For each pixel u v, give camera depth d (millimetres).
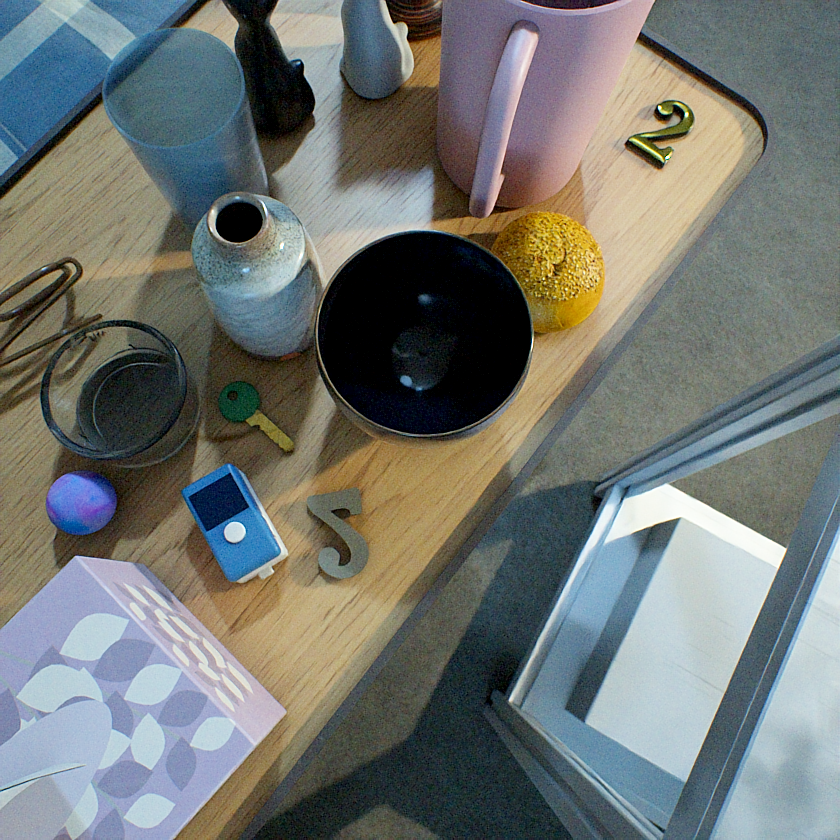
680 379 1204
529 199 437
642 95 470
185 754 293
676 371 1208
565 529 1142
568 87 337
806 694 367
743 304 1238
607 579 975
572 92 342
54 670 300
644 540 988
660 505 1000
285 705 377
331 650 384
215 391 419
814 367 541
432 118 465
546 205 450
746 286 1246
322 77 472
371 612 389
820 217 1280
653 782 914
